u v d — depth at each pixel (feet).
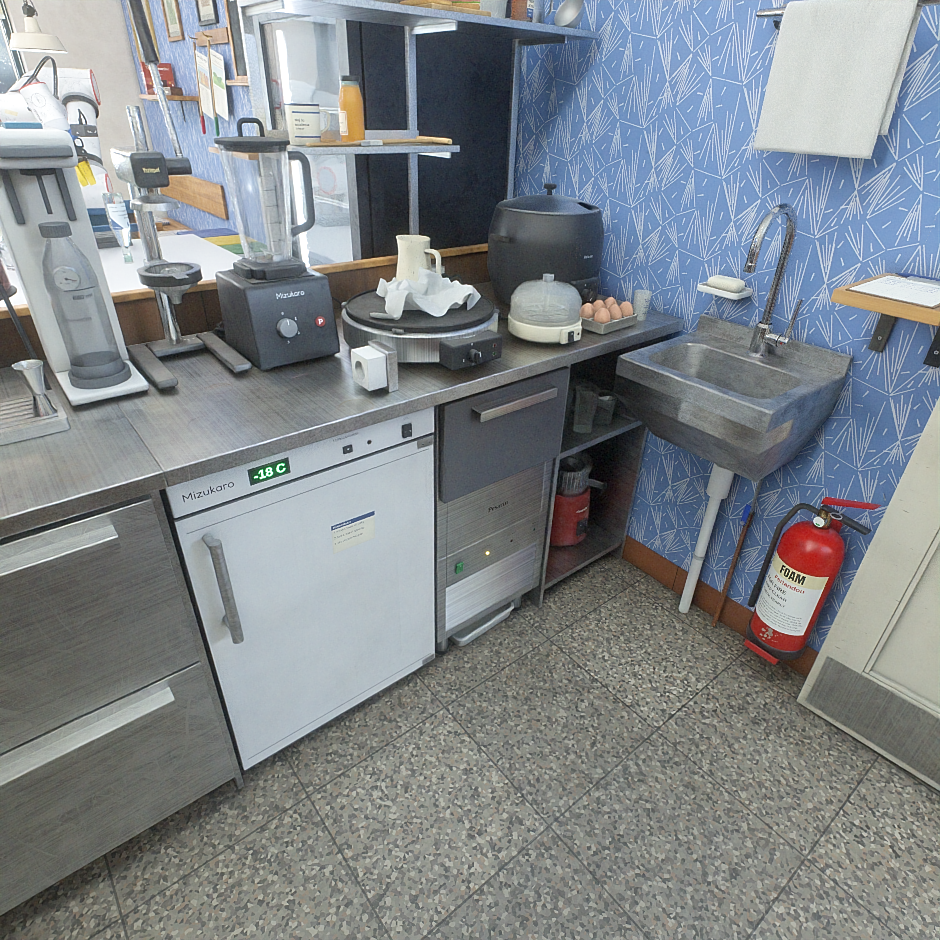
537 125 6.245
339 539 4.237
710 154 4.961
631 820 4.557
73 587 3.048
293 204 7.080
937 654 4.500
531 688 5.565
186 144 14.665
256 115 4.486
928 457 4.075
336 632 4.622
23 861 3.545
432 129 5.822
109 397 3.748
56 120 6.176
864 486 4.820
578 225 5.182
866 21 3.686
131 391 3.812
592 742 5.108
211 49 11.874
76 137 6.335
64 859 3.726
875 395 4.556
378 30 5.133
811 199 4.486
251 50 4.294
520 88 6.269
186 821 4.457
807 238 4.588
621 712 5.371
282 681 4.476
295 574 4.121
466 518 5.062
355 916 3.969
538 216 5.133
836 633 4.982
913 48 3.782
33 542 2.838
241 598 3.918
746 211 4.877
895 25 3.571
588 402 6.507
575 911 4.030
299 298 4.219
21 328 3.541
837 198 4.353
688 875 4.240
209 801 4.588
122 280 6.278
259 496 3.680
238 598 3.903
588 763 4.943
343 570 4.391
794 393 4.326
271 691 4.448
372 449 4.064
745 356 4.957
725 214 5.016
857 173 4.213
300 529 3.985
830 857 4.370
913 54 3.791
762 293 4.979
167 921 3.914
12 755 3.222
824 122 4.007
